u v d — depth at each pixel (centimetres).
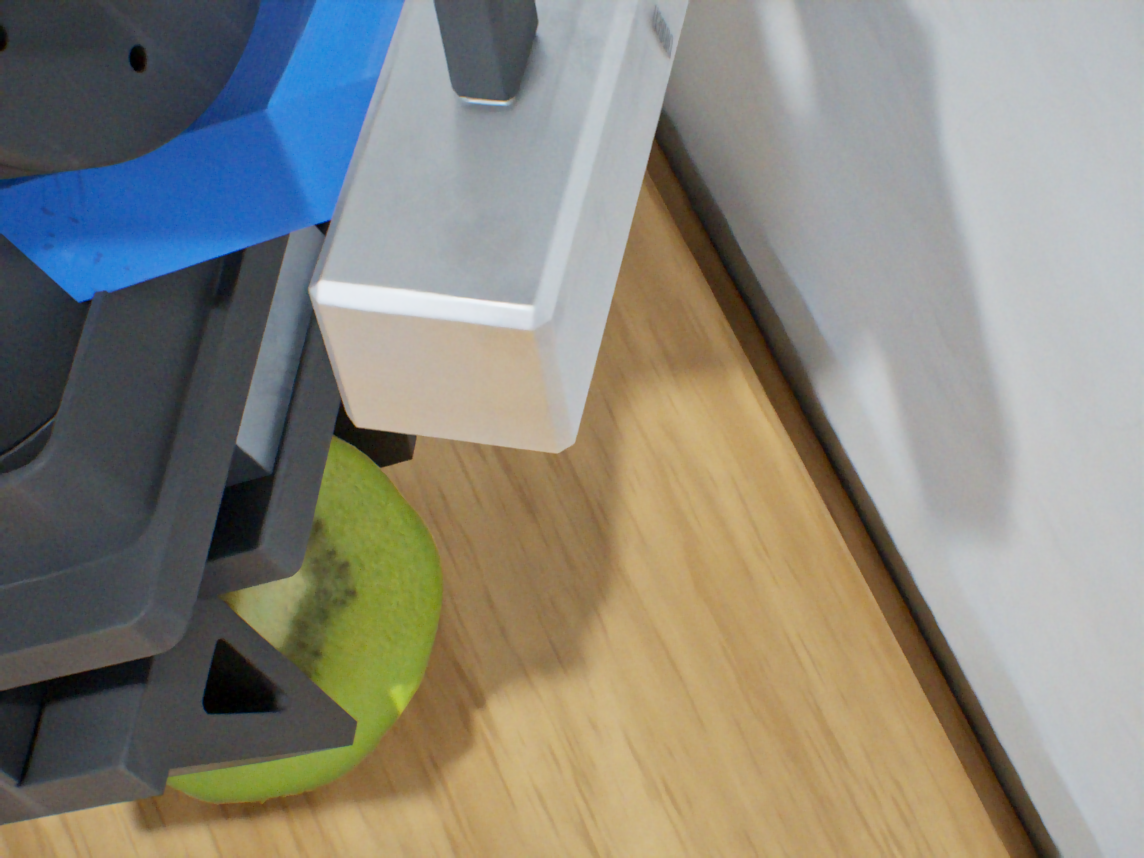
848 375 46.2
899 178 39.2
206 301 35.2
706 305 46.6
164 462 33.7
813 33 40.3
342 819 42.8
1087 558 37.7
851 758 43.0
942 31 34.9
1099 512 36.5
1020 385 37.6
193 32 28.2
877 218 41.0
